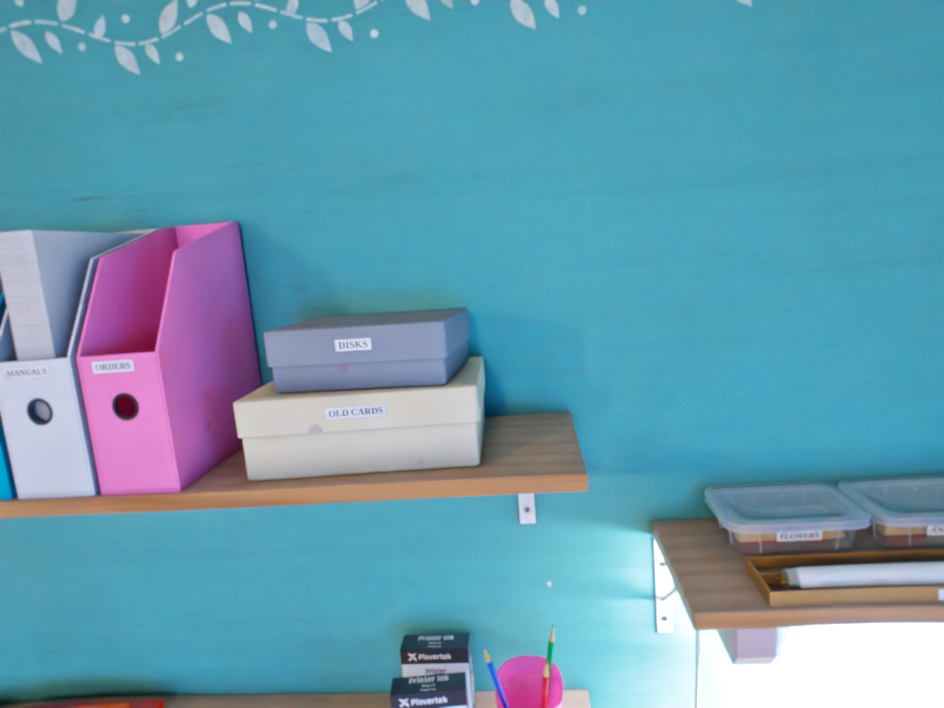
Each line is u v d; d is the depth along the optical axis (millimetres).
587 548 931
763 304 852
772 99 808
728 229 839
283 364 704
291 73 846
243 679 1012
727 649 727
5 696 1049
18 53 869
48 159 891
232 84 855
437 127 844
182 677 1020
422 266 877
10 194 904
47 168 893
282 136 861
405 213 867
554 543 933
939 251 824
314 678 1002
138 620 1008
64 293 712
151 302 817
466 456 693
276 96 853
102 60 862
